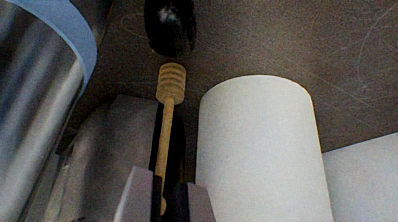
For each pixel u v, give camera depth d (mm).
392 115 299
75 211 241
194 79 274
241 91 258
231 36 235
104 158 259
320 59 249
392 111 295
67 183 265
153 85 283
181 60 257
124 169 258
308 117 259
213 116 262
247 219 204
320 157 249
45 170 145
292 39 235
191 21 207
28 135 128
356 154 340
